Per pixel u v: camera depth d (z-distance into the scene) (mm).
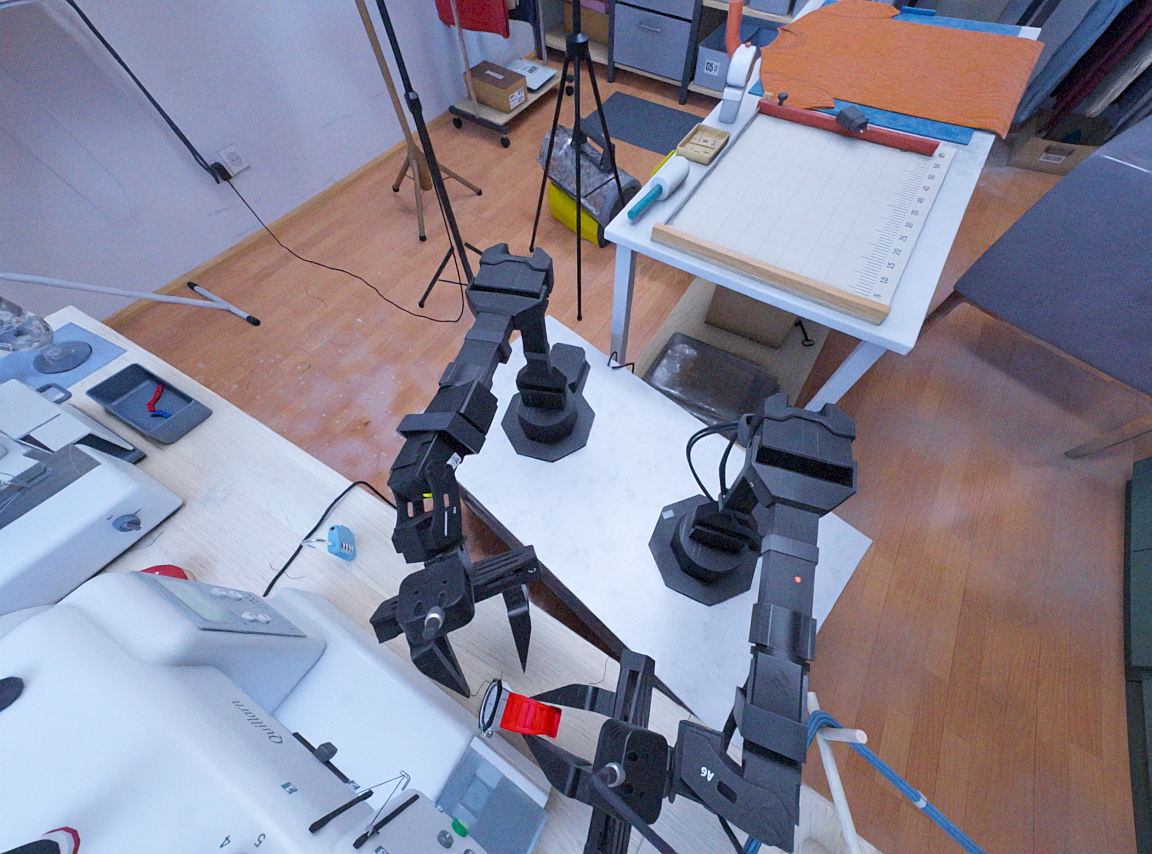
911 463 1552
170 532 652
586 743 528
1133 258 1214
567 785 344
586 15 2852
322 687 483
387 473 1515
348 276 1994
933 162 1059
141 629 334
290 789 288
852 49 1337
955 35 1358
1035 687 1228
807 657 349
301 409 1641
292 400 1661
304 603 527
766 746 302
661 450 930
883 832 1076
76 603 343
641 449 931
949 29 1379
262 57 1835
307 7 1892
